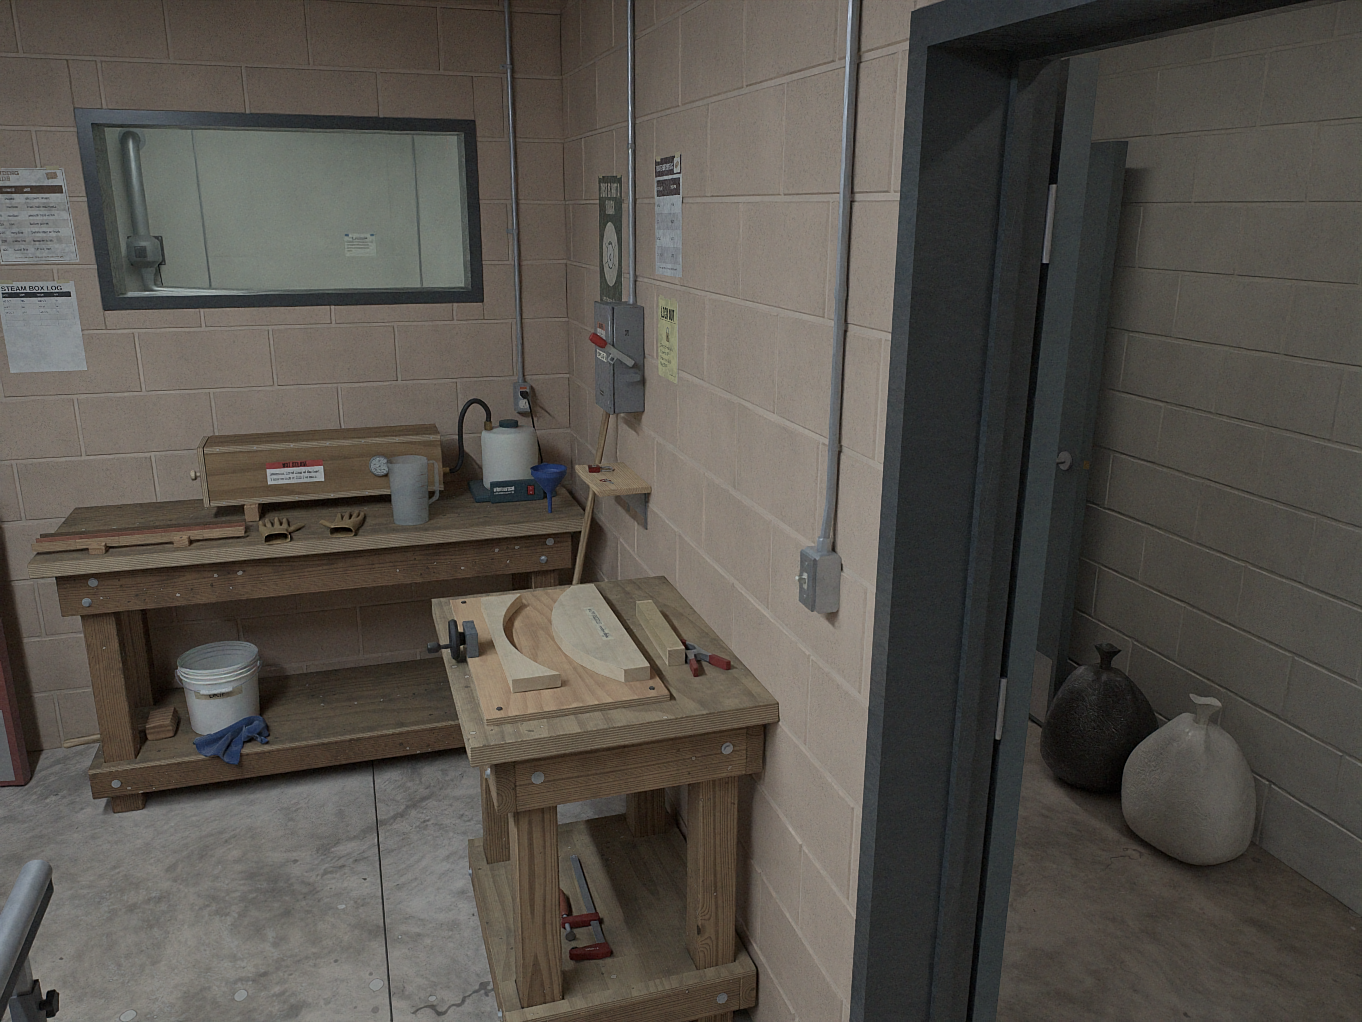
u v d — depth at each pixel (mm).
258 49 3271
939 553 1628
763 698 2136
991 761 1816
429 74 3439
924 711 1702
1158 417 3371
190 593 3114
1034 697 3844
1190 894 2902
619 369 2850
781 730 2120
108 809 3284
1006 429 1605
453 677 2224
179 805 3308
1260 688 3070
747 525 2212
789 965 2183
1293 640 2948
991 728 1754
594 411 3497
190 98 3251
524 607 2566
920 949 1840
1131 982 2570
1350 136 2663
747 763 2196
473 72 3479
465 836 3153
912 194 1470
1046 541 1678
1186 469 3275
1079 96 1491
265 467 3313
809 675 1973
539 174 3626
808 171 1795
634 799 2809
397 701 3614
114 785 3189
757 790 2283
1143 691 3537
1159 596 3430
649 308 2781
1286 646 2972
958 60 1422
